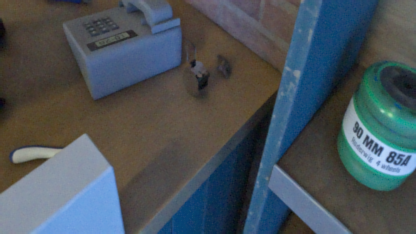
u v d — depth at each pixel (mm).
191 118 564
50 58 618
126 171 486
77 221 322
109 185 339
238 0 676
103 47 538
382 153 333
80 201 313
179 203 494
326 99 460
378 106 320
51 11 710
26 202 297
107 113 550
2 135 501
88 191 316
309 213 363
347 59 462
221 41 710
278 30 632
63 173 320
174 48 609
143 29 590
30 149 471
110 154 501
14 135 503
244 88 626
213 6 738
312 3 264
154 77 617
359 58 517
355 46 468
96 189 324
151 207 455
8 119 521
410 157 327
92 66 522
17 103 543
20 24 671
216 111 581
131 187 470
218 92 611
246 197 956
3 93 553
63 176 318
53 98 558
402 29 455
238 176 810
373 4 438
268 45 668
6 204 294
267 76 655
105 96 574
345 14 336
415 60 458
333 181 374
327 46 334
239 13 692
